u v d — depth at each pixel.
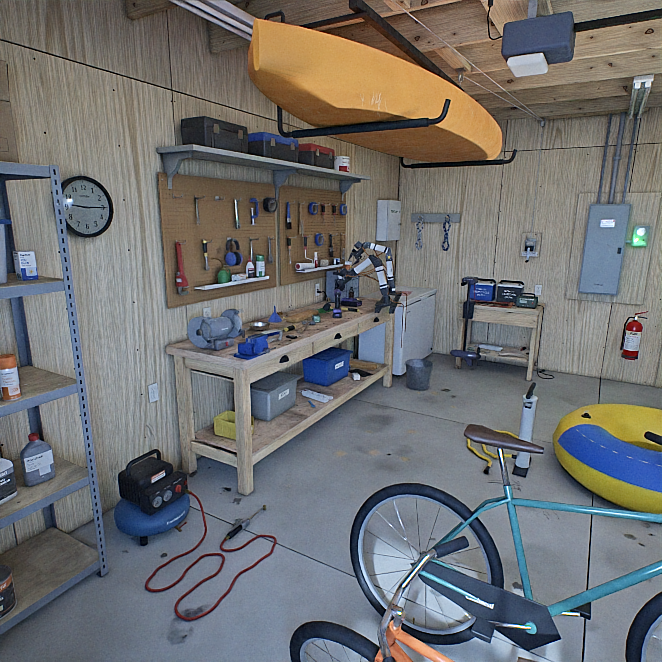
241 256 3.376
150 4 2.399
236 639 1.950
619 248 4.754
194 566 2.354
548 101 4.216
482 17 2.735
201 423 3.383
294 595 2.180
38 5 2.123
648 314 4.862
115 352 2.696
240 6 2.830
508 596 1.724
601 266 4.875
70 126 2.315
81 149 2.376
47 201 2.266
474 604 1.786
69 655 1.872
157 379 2.985
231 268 3.413
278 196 3.810
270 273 3.821
